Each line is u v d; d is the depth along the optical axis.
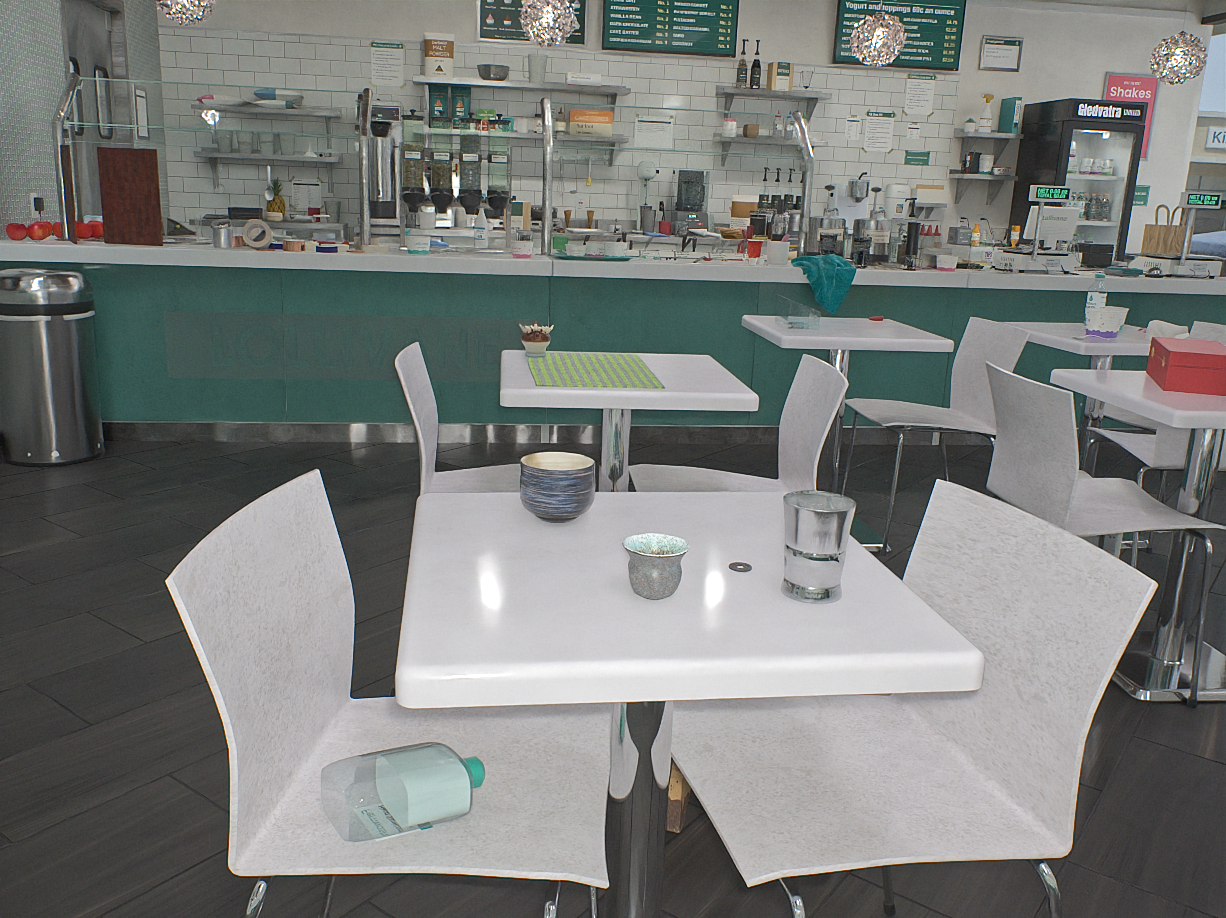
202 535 3.539
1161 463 3.209
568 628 1.044
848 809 1.300
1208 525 2.511
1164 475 3.690
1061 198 5.007
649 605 1.110
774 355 5.042
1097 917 1.808
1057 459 2.502
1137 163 7.444
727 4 7.343
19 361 4.158
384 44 7.149
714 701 1.544
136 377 4.649
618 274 4.728
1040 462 2.573
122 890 1.776
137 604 2.952
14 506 3.760
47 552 3.323
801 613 1.105
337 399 4.799
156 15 6.892
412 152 4.866
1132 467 5.001
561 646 1.002
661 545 1.152
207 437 4.778
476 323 4.802
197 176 7.191
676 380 2.452
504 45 7.263
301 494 1.446
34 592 3.007
